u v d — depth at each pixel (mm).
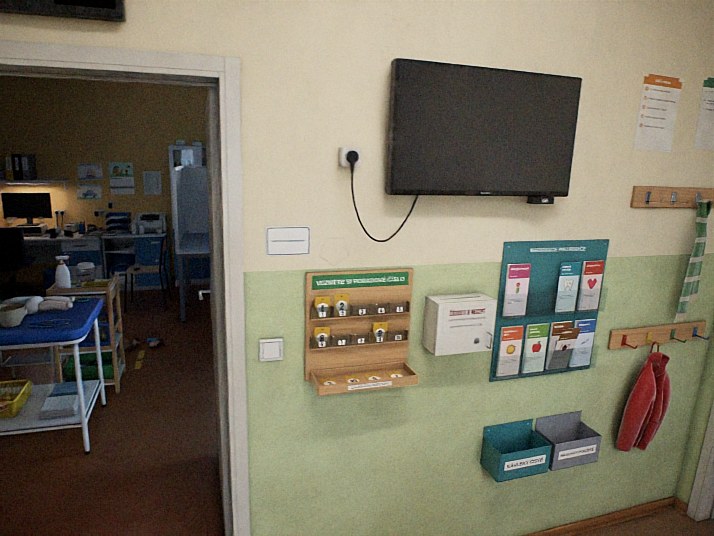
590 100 1844
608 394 2236
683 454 2516
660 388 2184
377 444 1907
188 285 5817
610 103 1875
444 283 1831
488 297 1821
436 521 2093
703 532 2372
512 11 1667
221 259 1677
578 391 2172
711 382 2367
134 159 6398
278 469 1799
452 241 1801
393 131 1557
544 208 1891
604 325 2129
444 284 1832
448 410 1974
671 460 2496
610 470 2364
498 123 1661
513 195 1746
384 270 1731
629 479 2425
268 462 1780
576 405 2188
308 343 1706
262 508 1817
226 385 1779
